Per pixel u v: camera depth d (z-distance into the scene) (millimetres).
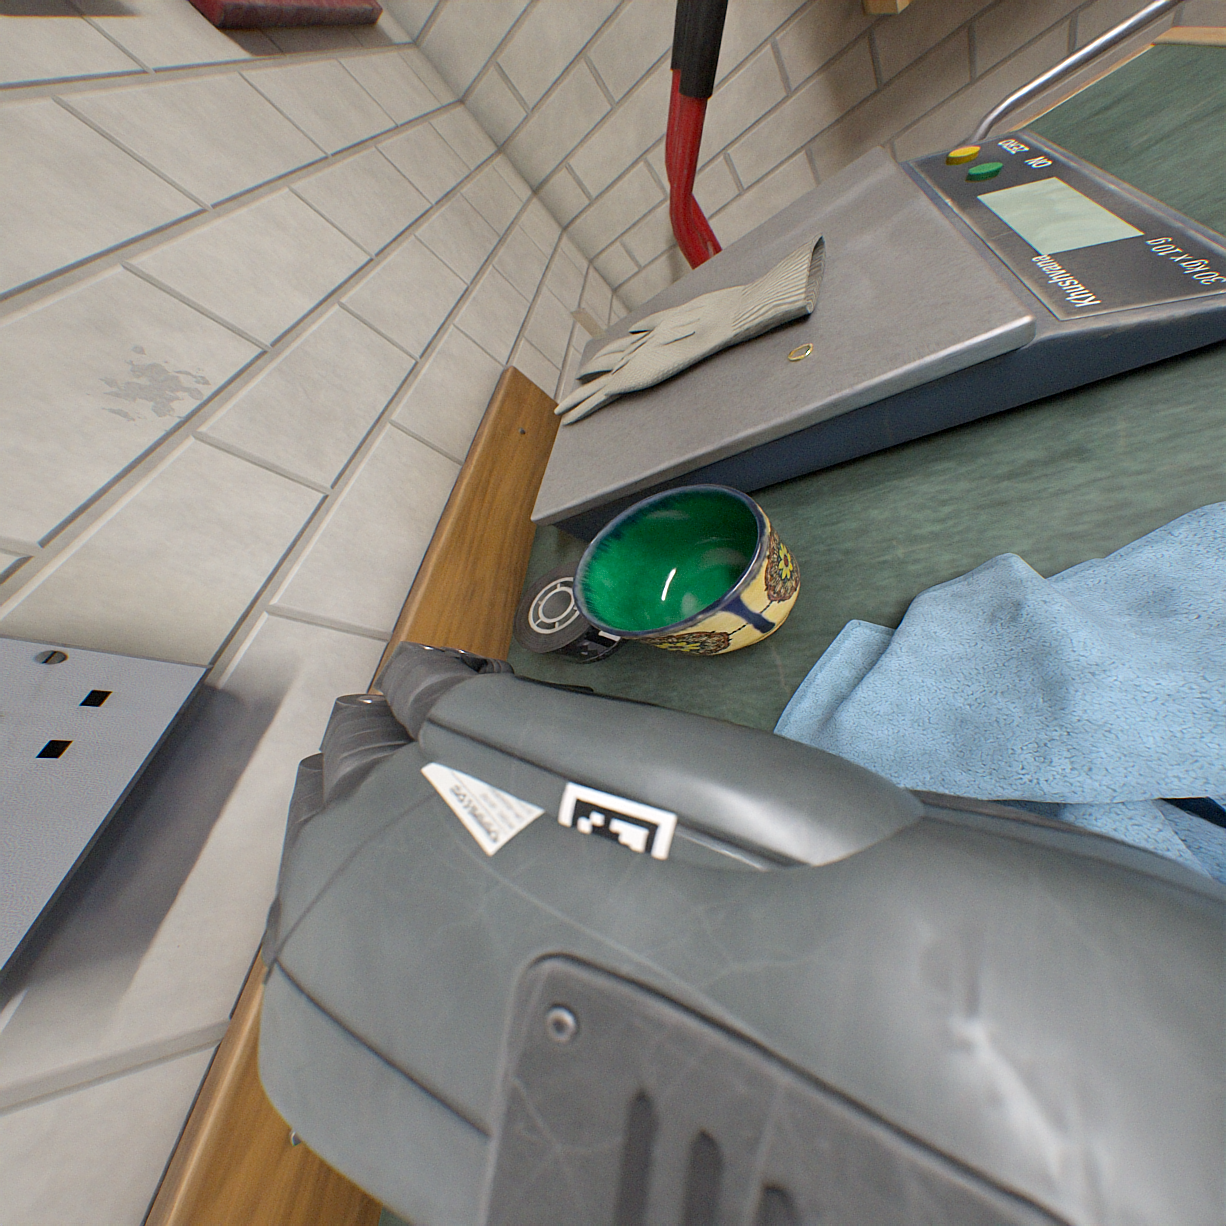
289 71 401
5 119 224
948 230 195
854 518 215
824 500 232
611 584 223
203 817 190
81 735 151
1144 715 100
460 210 553
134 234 252
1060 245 185
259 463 259
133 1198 146
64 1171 138
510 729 54
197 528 225
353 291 365
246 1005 173
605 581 220
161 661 173
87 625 184
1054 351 162
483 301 518
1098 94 271
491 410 432
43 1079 141
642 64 641
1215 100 219
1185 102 229
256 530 245
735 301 258
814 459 226
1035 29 605
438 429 384
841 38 615
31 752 142
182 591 211
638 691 238
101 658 161
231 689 212
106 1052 152
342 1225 167
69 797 145
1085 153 252
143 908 169
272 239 322
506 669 129
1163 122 231
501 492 393
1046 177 223
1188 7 586
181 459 230
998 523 175
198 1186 146
